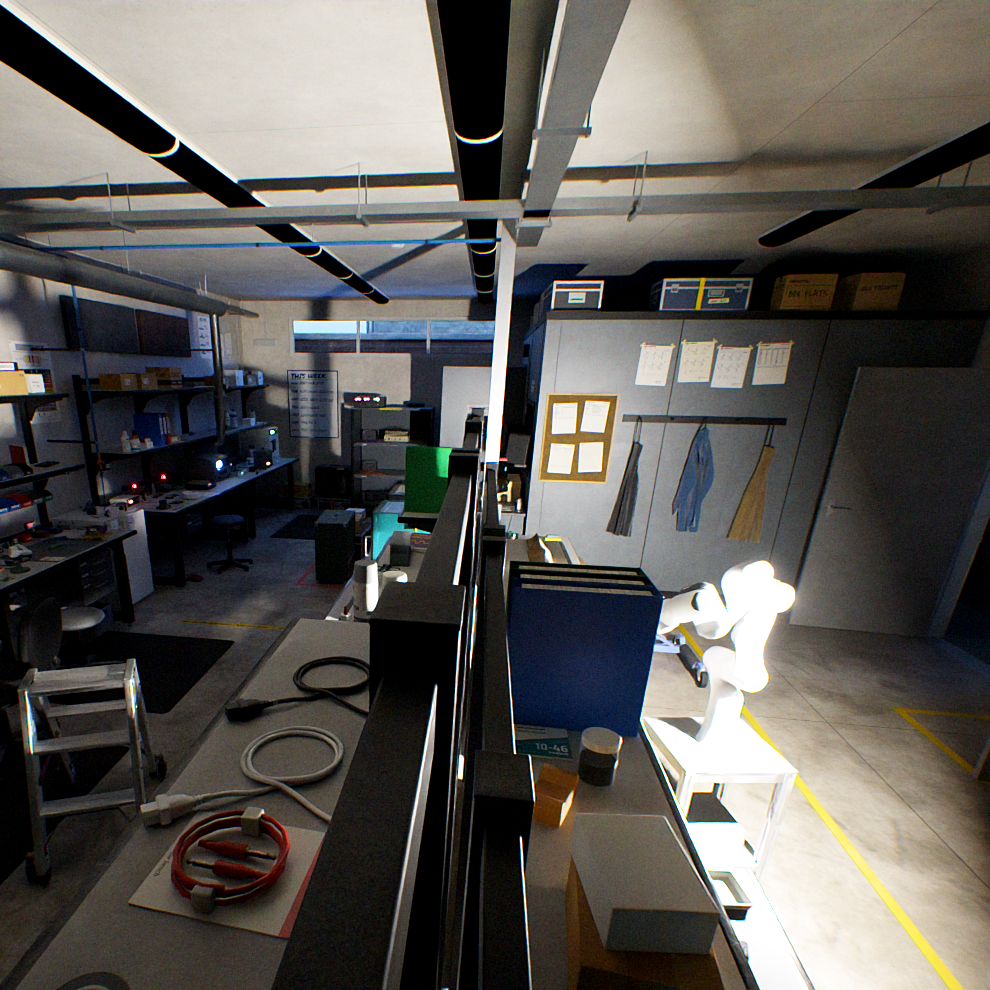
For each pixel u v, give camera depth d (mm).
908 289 5512
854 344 4794
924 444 4564
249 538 7787
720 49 1884
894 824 2917
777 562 5472
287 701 914
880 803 3060
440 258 5348
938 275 5152
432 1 1659
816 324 4788
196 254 5297
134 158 2917
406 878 216
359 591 1656
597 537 5650
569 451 5408
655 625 1128
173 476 7257
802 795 3112
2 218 3310
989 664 4570
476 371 6961
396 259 5420
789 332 4835
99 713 3781
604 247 4808
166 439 6051
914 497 4696
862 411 4593
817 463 5136
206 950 529
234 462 7911
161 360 6805
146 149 2567
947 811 3009
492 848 514
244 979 504
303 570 6554
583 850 741
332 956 179
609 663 1169
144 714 2901
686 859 703
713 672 2390
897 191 2665
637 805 1022
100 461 5103
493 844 518
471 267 5780
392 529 3397
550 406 5303
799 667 4488
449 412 7140
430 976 440
